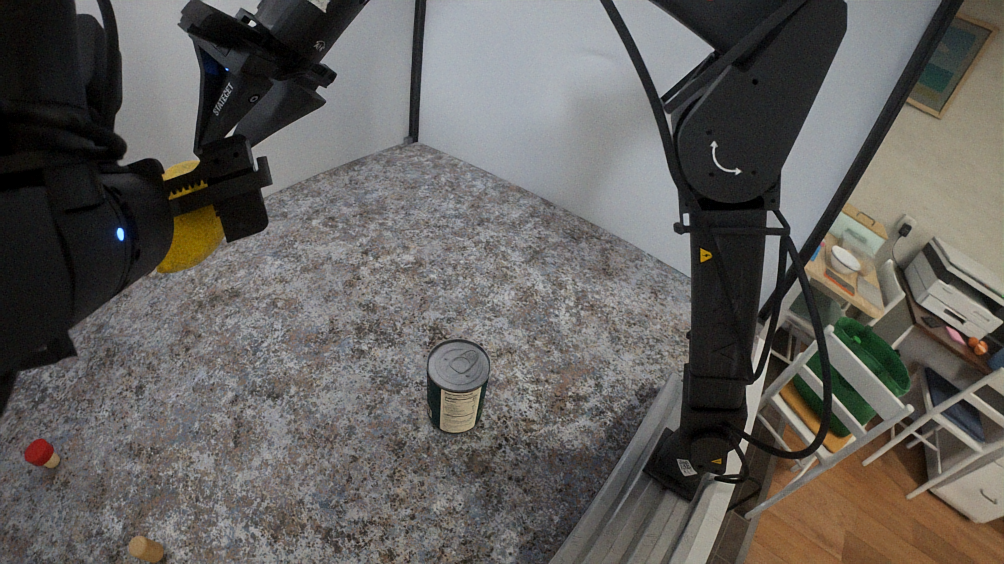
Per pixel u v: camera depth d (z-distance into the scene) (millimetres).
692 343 275
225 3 485
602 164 757
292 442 416
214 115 207
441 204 821
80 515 284
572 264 727
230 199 194
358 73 795
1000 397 1121
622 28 149
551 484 426
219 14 146
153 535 297
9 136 58
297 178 826
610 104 679
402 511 382
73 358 417
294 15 187
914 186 1276
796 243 574
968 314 1056
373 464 416
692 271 242
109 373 418
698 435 315
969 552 1054
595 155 756
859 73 387
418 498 396
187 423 400
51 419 347
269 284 594
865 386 806
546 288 670
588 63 660
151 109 486
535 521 392
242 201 197
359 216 757
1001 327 1065
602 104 689
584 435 478
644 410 513
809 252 549
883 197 1404
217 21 149
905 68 340
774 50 131
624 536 348
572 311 638
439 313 599
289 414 441
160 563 279
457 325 586
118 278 114
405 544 356
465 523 382
